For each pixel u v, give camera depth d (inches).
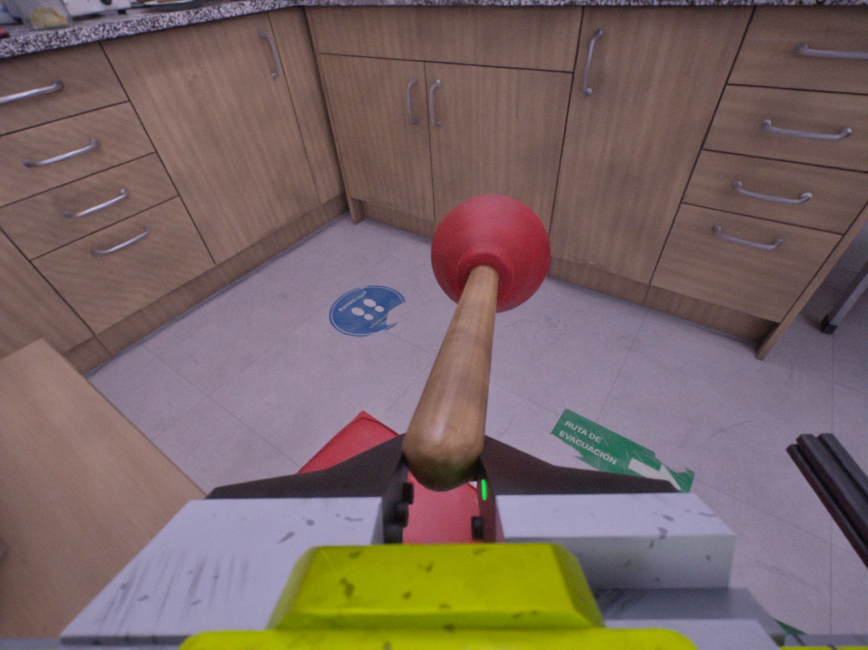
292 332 57.91
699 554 2.60
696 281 47.81
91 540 9.92
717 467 39.83
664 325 54.34
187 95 49.93
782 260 41.53
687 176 41.94
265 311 61.72
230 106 54.51
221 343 57.16
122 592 2.27
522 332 55.04
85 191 45.12
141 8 52.65
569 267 59.79
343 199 80.76
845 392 45.10
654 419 44.12
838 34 30.69
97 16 47.64
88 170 44.69
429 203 64.72
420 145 59.00
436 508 21.21
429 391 5.06
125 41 43.40
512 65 45.30
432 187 62.44
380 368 51.92
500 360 51.65
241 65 53.81
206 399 50.00
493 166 54.19
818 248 39.22
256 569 2.40
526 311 58.07
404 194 66.70
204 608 2.15
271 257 71.60
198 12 46.51
